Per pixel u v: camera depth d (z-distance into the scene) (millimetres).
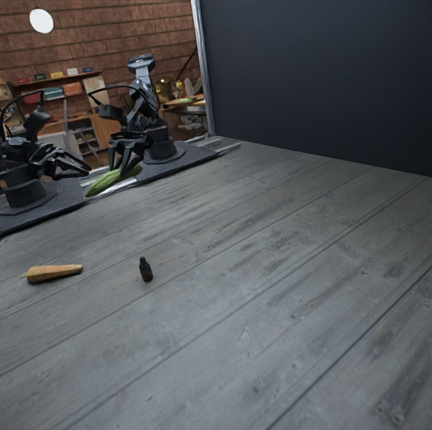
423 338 274
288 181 684
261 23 843
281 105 883
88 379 301
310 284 366
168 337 332
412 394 233
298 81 790
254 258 437
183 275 431
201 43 1157
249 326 324
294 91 816
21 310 428
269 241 470
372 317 305
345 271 375
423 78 523
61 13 4702
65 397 288
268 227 511
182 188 778
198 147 1102
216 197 678
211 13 1053
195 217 602
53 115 5160
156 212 664
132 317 372
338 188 600
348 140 710
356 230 453
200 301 375
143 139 540
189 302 377
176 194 745
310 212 531
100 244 572
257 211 574
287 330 310
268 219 537
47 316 405
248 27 899
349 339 287
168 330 341
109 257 520
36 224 738
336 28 640
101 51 5196
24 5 4430
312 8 677
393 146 614
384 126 617
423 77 522
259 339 307
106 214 710
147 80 704
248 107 1042
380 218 471
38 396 294
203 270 433
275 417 237
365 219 476
